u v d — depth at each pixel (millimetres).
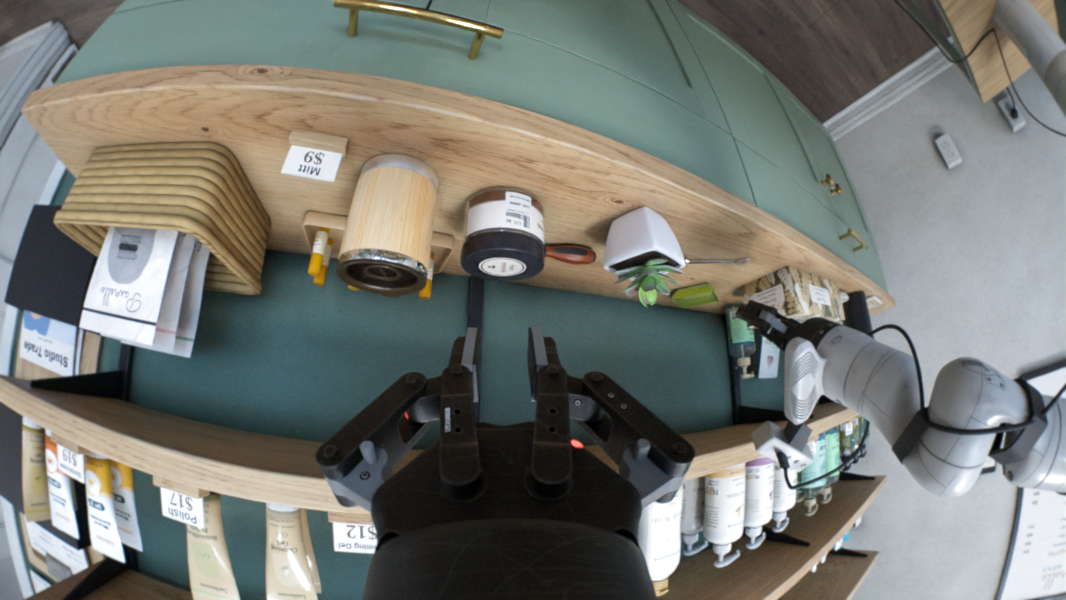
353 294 516
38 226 194
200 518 178
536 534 58
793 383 269
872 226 925
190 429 275
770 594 361
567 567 53
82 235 184
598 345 662
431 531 61
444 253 495
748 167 477
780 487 516
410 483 95
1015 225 337
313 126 248
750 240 442
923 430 134
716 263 526
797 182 580
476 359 159
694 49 570
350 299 512
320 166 259
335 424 452
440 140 283
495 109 271
